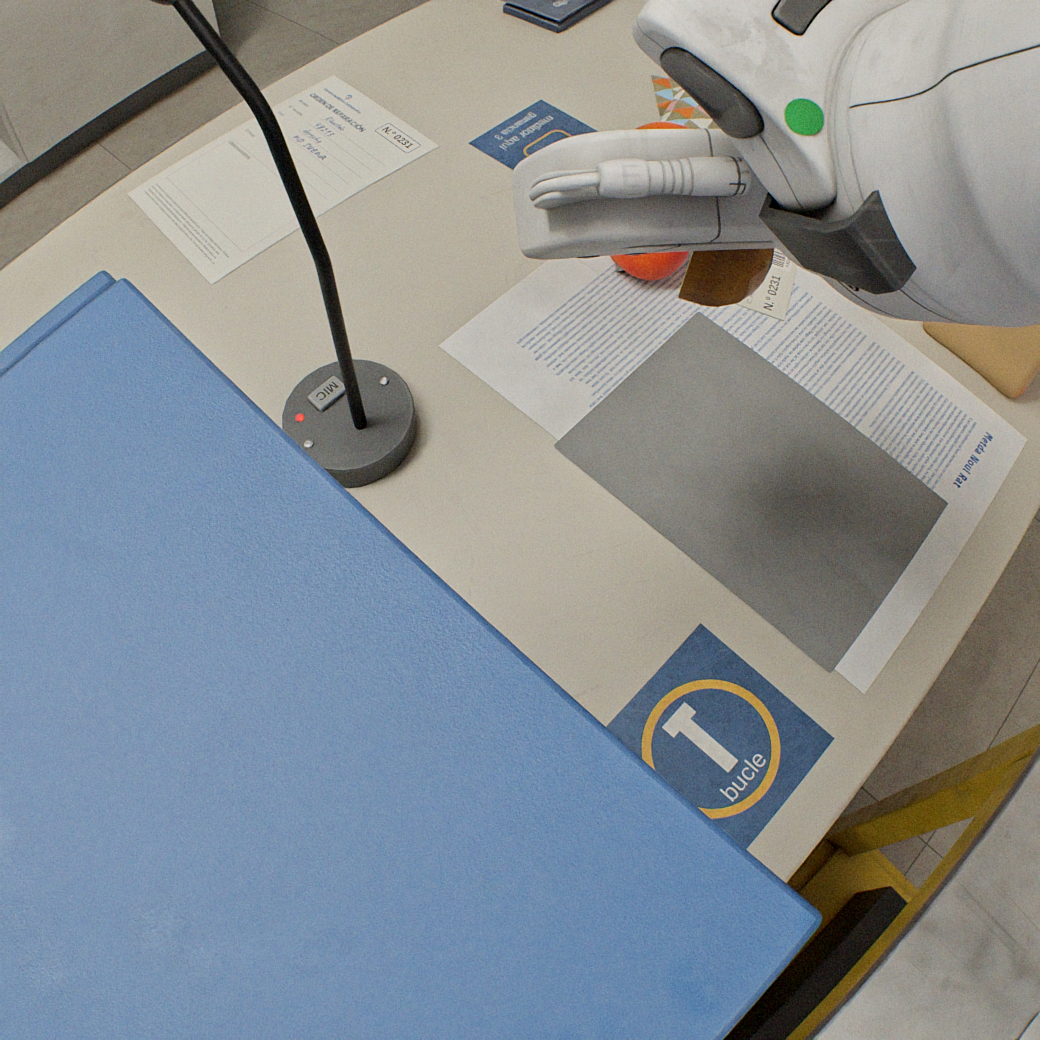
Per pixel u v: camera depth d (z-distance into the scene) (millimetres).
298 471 184
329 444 513
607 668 478
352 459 508
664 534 511
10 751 156
